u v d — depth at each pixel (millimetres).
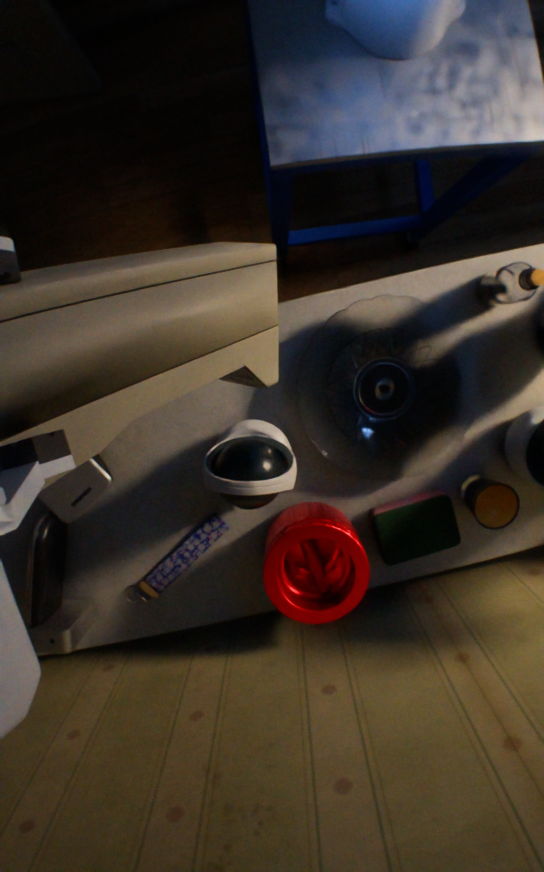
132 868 289
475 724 355
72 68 1060
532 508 557
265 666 495
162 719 444
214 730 416
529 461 491
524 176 1255
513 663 409
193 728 424
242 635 563
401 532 526
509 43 571
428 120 586
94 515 549
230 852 292
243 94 1213
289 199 742
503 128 589
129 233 1263
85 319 180
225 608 569
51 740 438
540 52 1202
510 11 564
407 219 1073
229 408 533
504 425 541
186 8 1173
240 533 555
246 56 1198
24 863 296
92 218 1254
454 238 1279
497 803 284
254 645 537
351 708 407
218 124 1224
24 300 157
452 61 575
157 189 1247
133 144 1228
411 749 348
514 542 563
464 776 312
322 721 400
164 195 1250
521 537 562
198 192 1250
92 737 435
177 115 1218
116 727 444
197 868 283
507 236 1279
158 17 1175
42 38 925
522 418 511
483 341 527
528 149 620
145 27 1179
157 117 1218
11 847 312
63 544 536
